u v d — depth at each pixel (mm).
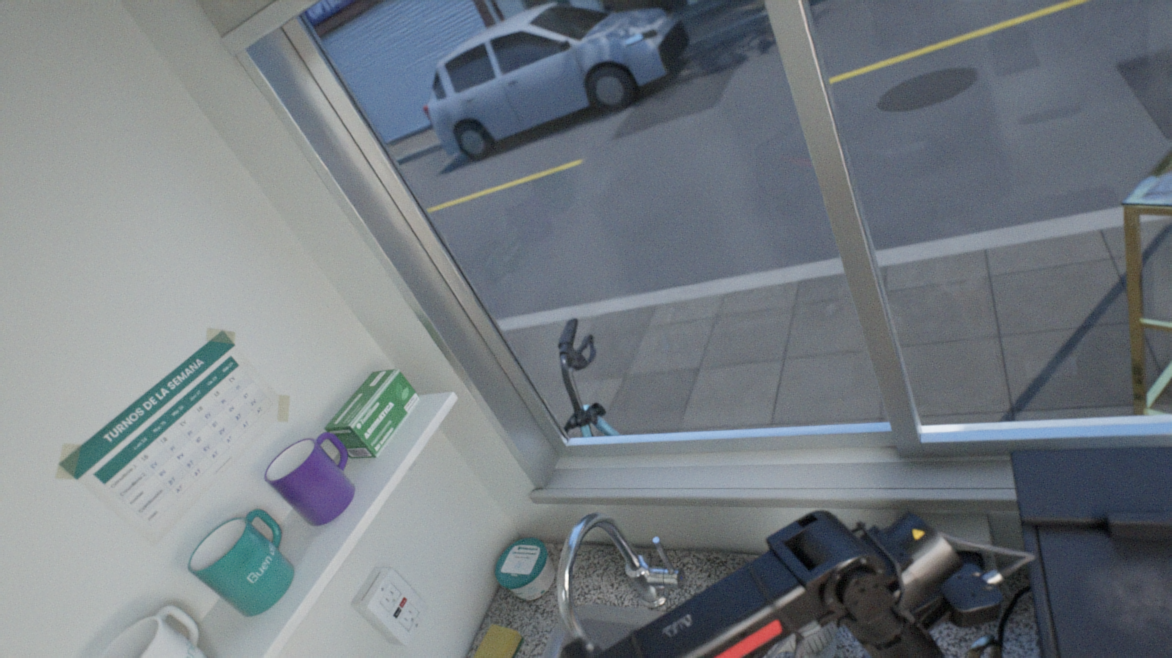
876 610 549
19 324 729
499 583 1313
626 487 1142
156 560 809
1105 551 584
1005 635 843
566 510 1257
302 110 903
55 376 750
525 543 1272
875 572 543
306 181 952
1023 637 832
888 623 575
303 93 908
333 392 1055
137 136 861
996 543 906
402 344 1115
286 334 1000
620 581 1176
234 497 899
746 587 549
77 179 796
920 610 613
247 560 773
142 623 722
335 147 941
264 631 768
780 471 1022
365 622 1044
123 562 780
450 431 1231
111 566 769
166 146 890
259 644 753
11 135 748
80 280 784
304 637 955
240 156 969
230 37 775
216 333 911
